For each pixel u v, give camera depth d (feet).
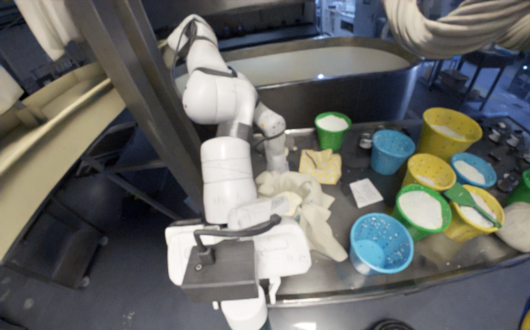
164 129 1.615
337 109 6.000
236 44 12.226
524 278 2.974
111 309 4.196
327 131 3.019
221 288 0.485
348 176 2.939
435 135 2.470
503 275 3.198
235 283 0.480
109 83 1.376
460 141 2.207
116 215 6.529
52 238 6.089
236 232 0.502
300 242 0.779
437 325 3.011
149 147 9.449
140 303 4.283
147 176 7.838
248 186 0.807
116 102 1.463
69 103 2.093
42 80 7.276
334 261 2.092
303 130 3.830
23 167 0.761
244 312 0.724
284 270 0.787
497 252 1.703
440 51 0.809
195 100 0.760
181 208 6.359
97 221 6.438
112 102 1.420
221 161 0.770
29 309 4.152
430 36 0.826
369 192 2.667
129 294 4.466
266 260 0.792
